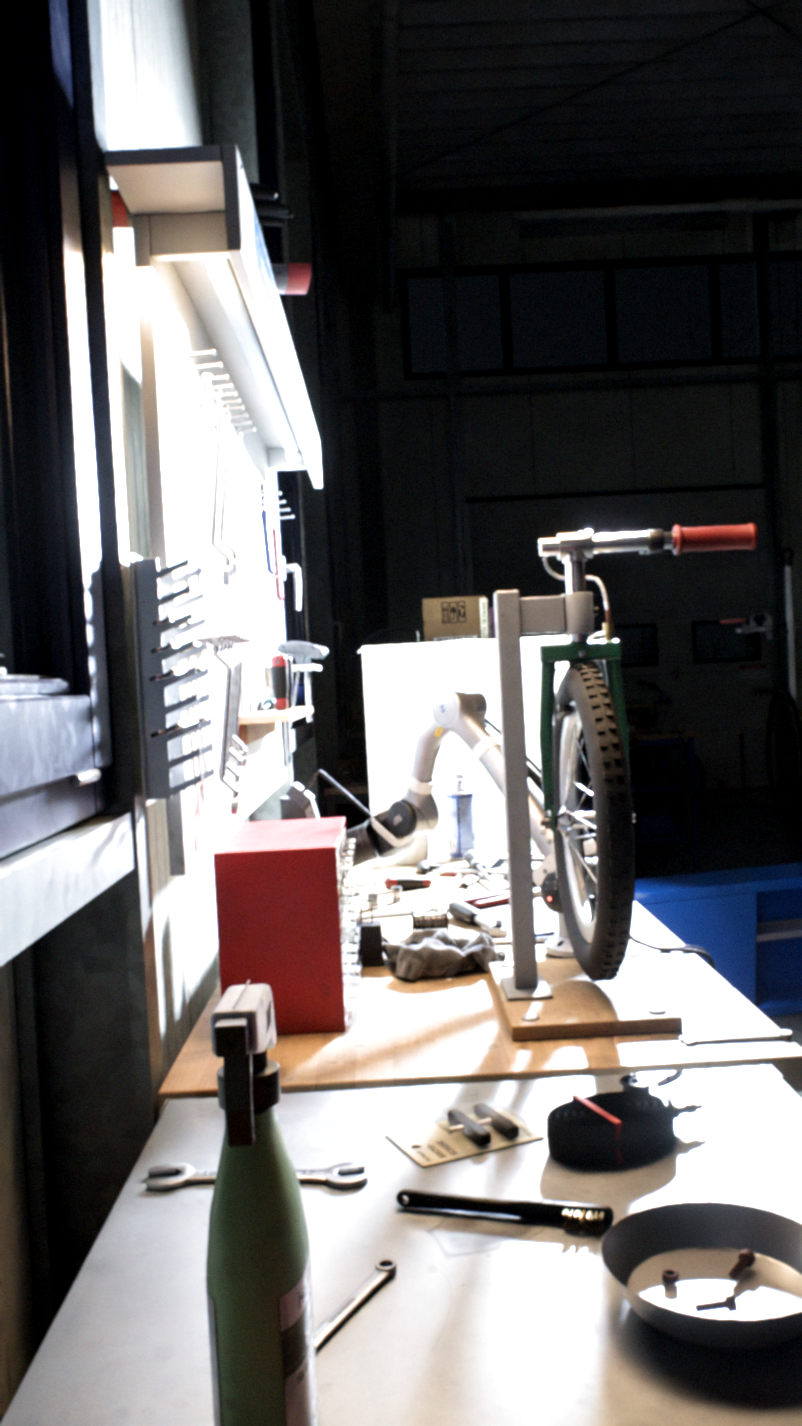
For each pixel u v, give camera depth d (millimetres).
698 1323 665
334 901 1381
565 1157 956
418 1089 1149
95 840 1067
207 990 2430
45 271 1067
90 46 1199
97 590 1140
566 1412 635
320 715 6183
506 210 11130
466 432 11338
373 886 2365
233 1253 581
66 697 1016
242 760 1573
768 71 9177
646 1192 897
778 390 11372
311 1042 1351
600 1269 785
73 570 1088
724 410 11369
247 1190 589
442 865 2586
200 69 3073
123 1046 1287
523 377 11330
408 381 11314
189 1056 1322
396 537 11357
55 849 946
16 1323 1175
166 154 1181
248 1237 582
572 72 9131
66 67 1126
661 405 11358
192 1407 657
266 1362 579
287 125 5692
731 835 8404
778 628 5264
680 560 11323
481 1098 1115
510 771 1441
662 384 11284
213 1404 597
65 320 1082
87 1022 1285
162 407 1329
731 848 7811
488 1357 690
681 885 3960
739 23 8534
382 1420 636
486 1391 657
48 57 1074
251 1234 582
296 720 3733
